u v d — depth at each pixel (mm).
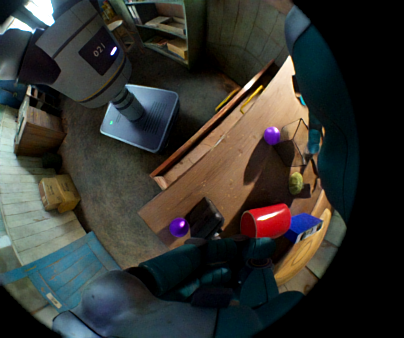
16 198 645
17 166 851
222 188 227
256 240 77
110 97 463
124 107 706
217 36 664
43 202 950
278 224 120
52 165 1333
